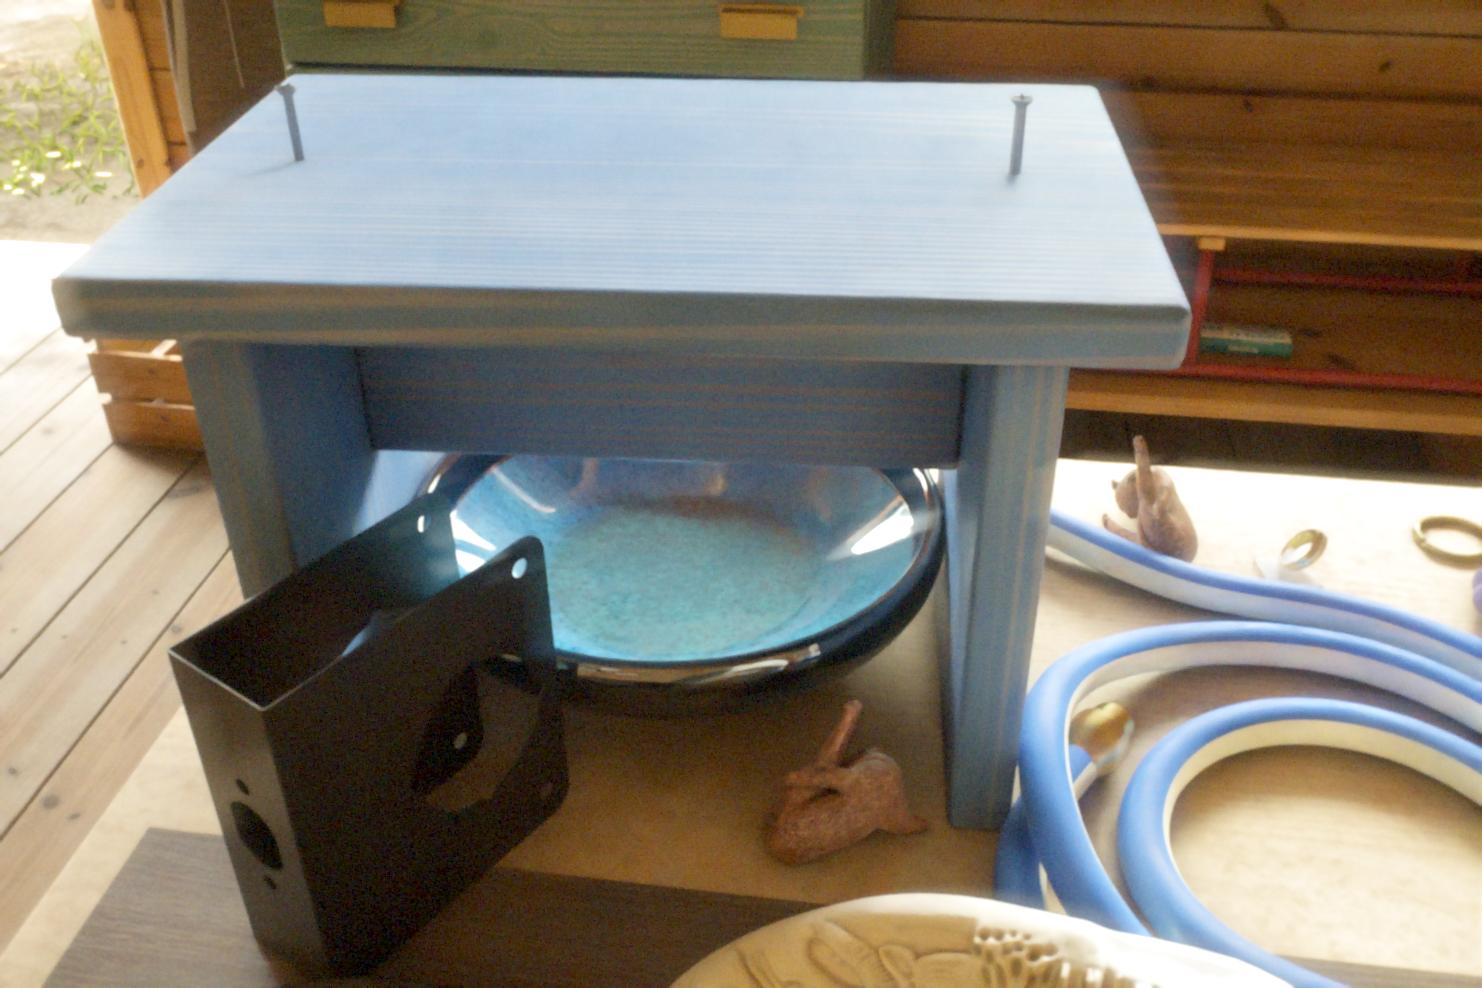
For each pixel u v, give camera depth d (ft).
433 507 1.525
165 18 7.017
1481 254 6.888
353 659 1.293
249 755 1.284
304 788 1.294
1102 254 1.315
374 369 1.658
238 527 1.472
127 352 6.365
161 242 1.362
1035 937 1.085
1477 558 2.061
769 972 1.163
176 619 5.488
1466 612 1.963
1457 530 2.132
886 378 1.609
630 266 1.302
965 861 1.592
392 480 1.805
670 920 1.522
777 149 1.566
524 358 1.633
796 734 1.770
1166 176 5.878
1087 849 1.463
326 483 1.576
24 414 6.870
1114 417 6.737
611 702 1.610
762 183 1.478
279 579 1.506
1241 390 5.701
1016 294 1.243
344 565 1.444
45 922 1.529
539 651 1.526
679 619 1.862
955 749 1.570
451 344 1.296
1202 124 6.558
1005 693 1.511
